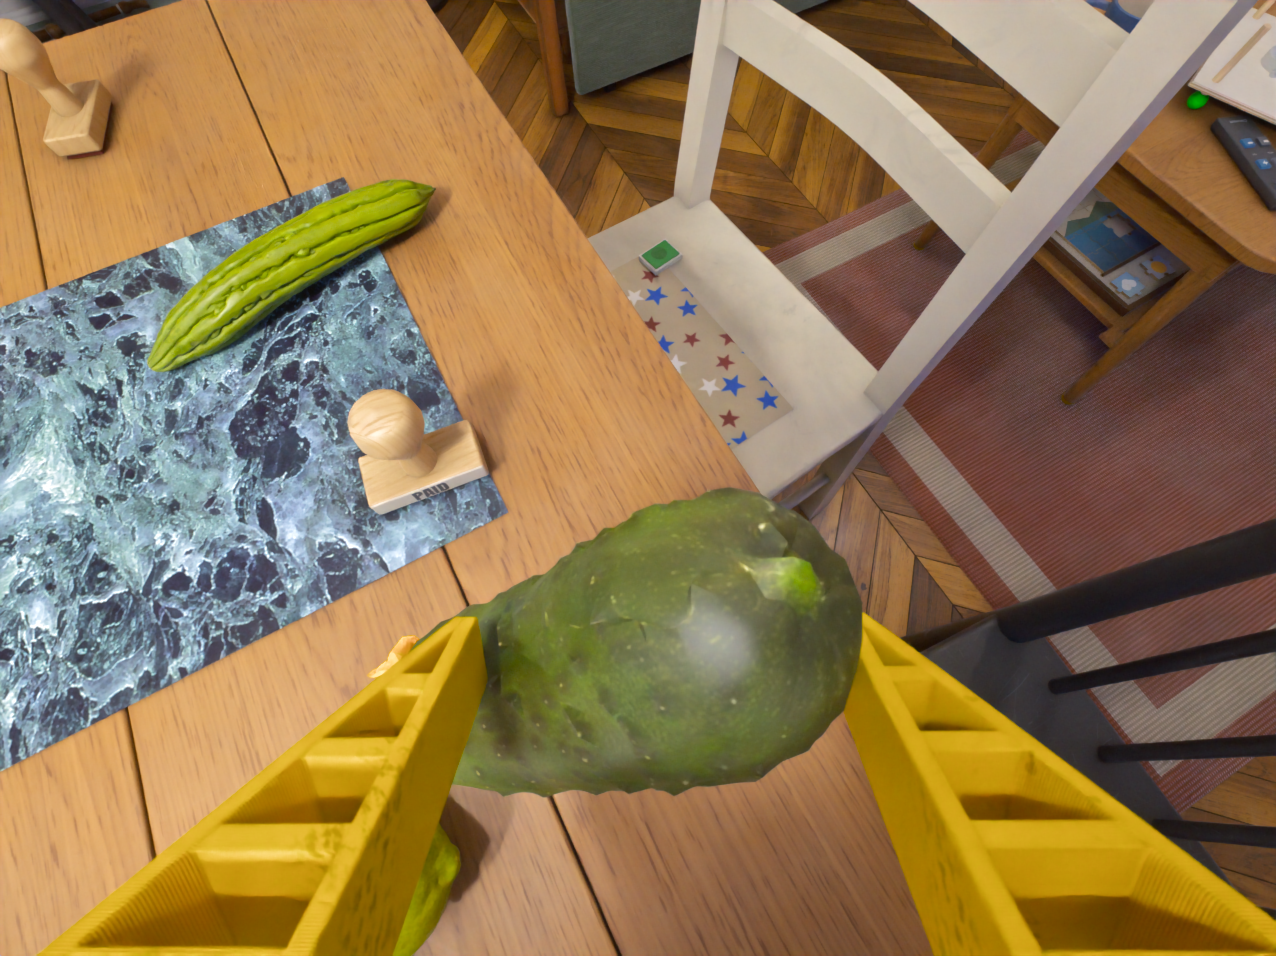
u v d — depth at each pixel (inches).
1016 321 49.00
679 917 9.56
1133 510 42.44
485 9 67.25
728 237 30.06
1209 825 18.14
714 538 3.45
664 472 12.62
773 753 3.39
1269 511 42.20
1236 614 39.47
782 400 26.29
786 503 34.64
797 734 3.35
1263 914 2.32
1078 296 42.99
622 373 13.60
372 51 18.34
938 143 18.68
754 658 3.12
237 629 11.45
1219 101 34.52
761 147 57.76
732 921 9.53
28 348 14.14
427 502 12.40
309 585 11.76
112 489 12.66
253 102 17.52
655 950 9.40
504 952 9.43
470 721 4.25
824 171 56.44
